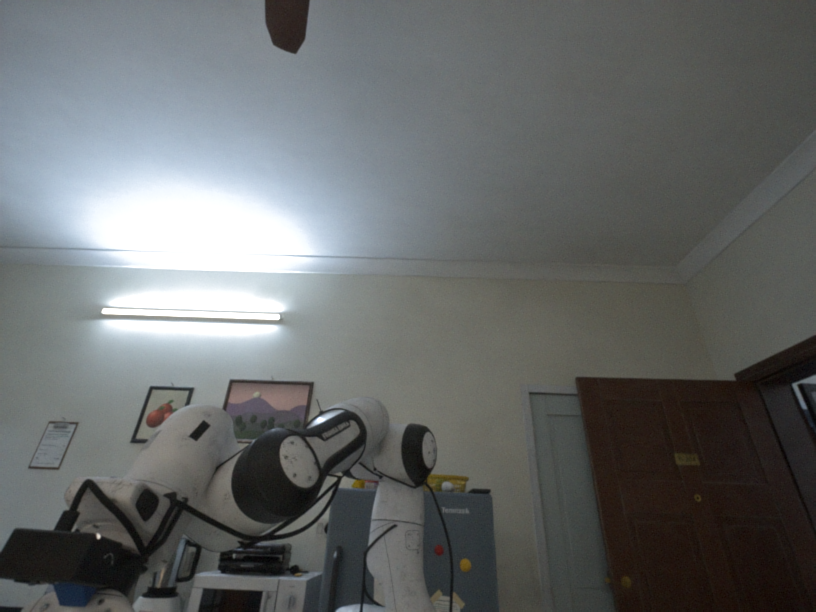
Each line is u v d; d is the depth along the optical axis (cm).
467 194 224.6
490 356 253.5
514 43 154.8
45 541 32.1
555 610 192.1
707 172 204.9
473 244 263.2
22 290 277.5
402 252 273.7
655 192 218.0
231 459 50.2
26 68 171.0
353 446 60.2
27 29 157.2
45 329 263.1
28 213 253.3
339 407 72.9
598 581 198.2
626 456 203.7
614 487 196.8
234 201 236.7
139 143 202.8
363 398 80.4
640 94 170.5
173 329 263.0
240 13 149.4
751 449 203.7
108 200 240.1
